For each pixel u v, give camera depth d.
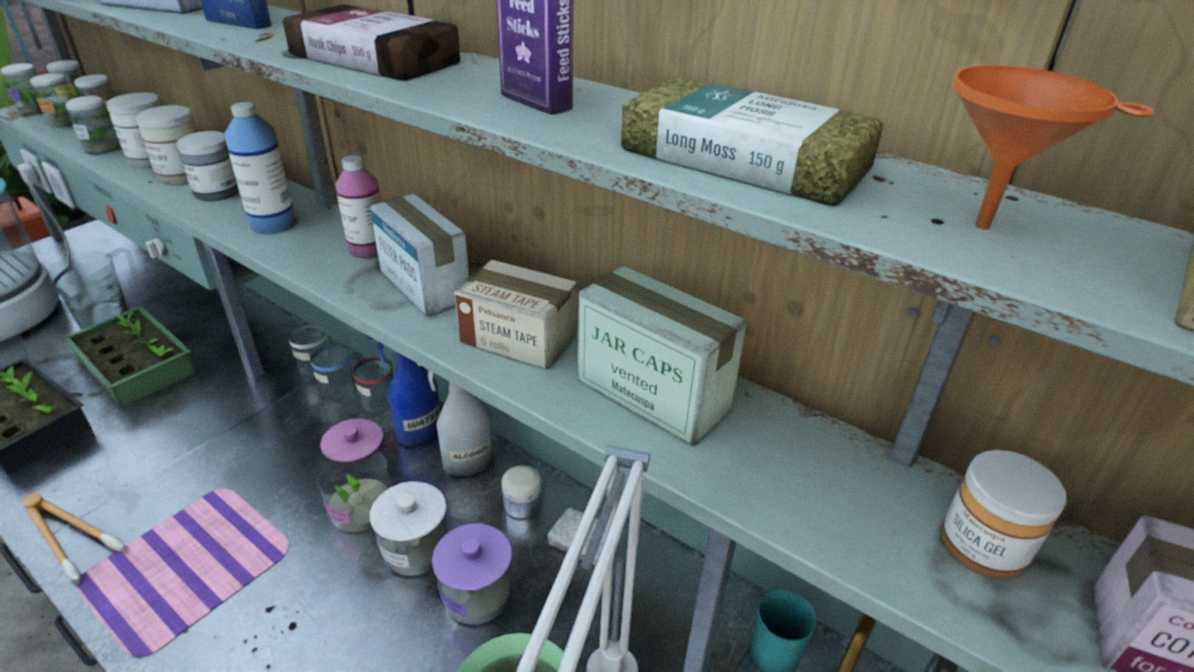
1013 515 0.598
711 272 0.886
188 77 1.469
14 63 6.169
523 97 0.730
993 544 0.622
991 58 0.599
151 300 1.579
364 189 1.029
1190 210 0.563
